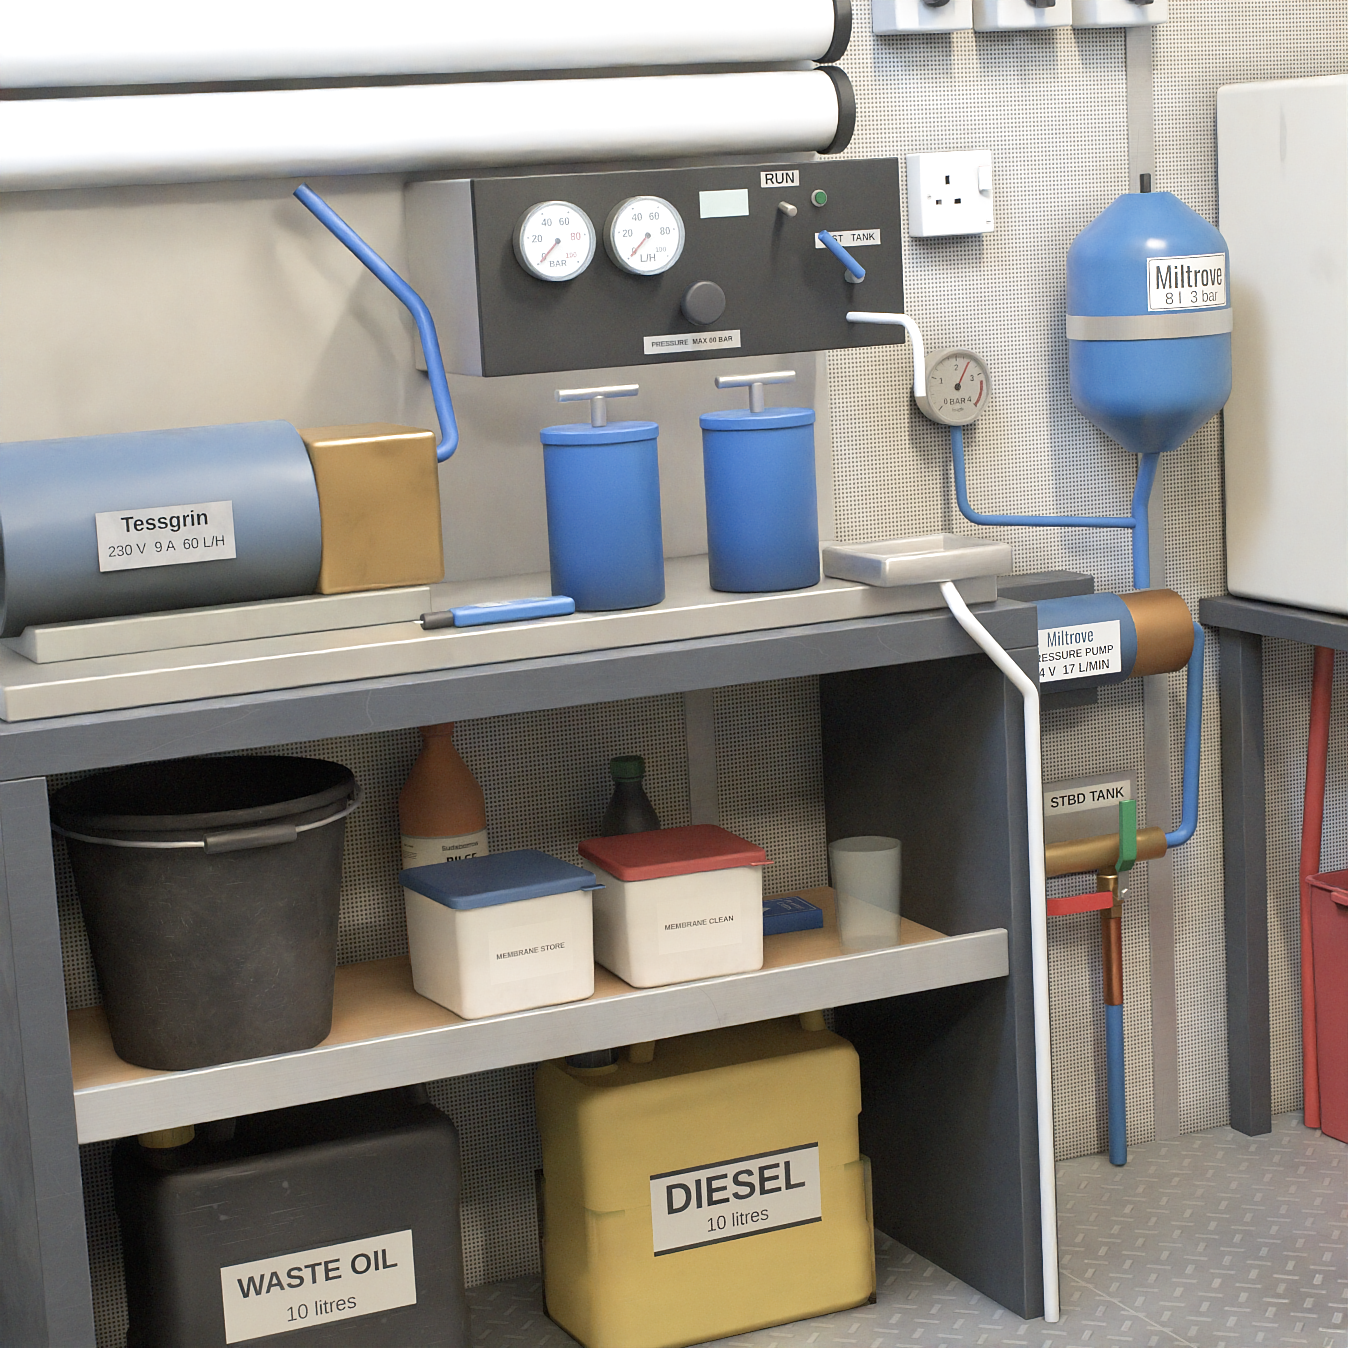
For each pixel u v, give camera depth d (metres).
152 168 2.676
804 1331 2.888
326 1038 2.692
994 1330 2.865
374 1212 2.701
